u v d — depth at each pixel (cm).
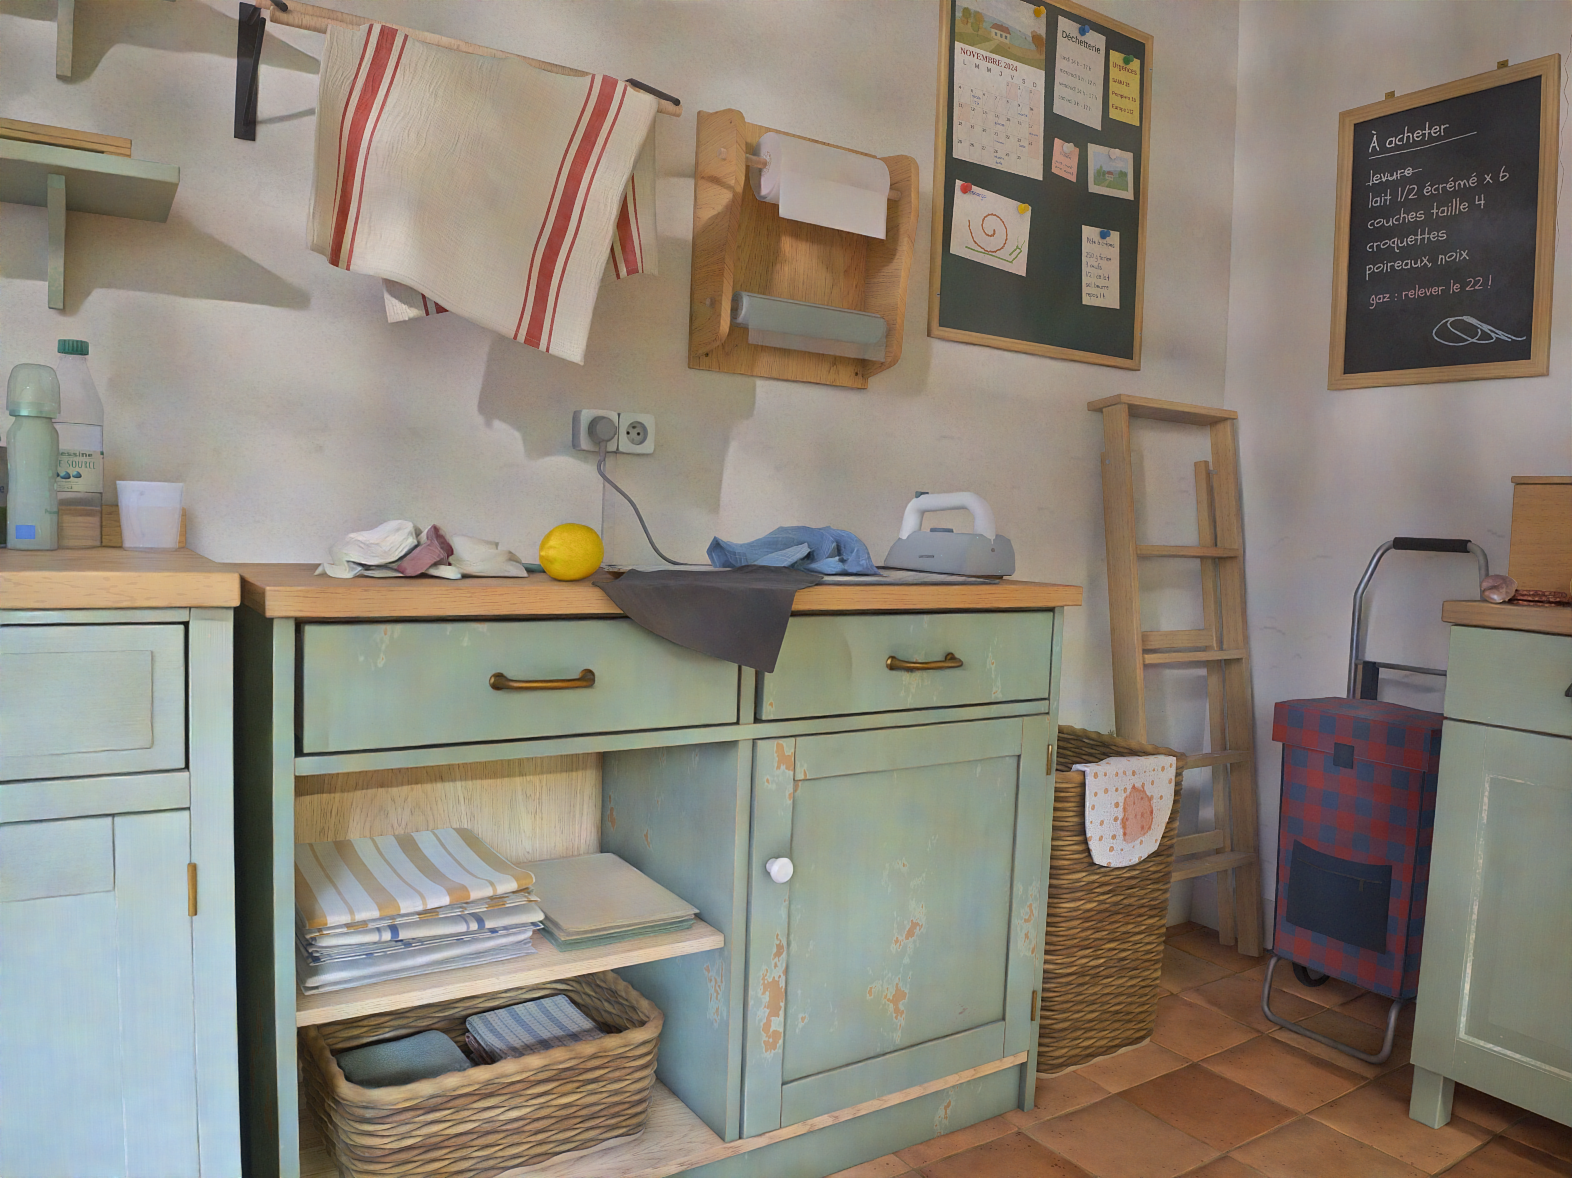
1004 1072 181.4
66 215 140.6
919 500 197.3
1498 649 169.4
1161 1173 165.6
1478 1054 170.8
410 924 132.1
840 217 188.5
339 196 131.9
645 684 138.6
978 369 227.9
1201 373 267.0
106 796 98.4
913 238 199.3
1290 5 254.3
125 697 98.4
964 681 167.5
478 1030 158.0
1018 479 236.2
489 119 137.5
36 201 136.0
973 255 223.8
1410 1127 179.2
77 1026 98.8
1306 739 213.7
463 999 168.9
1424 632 230.4
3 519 128.9
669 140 186.9
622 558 187.9
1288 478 257.2
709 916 154.5
